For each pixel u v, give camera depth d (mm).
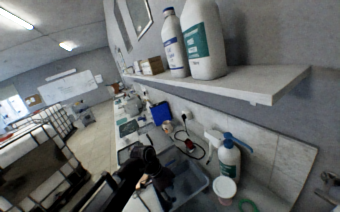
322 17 168
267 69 264
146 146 393
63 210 1431
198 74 334
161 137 674
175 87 903
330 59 183
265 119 369
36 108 5952
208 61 287
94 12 2790
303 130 275
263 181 448
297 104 271
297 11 200
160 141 643
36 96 5830
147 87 1716
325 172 239
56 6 2010
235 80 255
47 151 1415
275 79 201
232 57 393
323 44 184
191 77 401
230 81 258
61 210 1435
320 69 205
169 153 598
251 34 309
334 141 214
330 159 228
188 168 646
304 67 213
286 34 238
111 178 284
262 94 169
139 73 1107
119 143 1079
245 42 334
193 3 252
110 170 1955
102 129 3600
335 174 219
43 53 4143
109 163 2120
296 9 200
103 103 7027
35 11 1865
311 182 284
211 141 562
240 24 324
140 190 609
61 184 1524
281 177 366
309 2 175
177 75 448
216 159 656
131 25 1273
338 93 187
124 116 1672
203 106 648
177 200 513
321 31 179
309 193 294
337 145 210
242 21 315
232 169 458
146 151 384
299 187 313
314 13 176
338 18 148
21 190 1117
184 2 476
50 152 1444
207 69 297
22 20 1913
